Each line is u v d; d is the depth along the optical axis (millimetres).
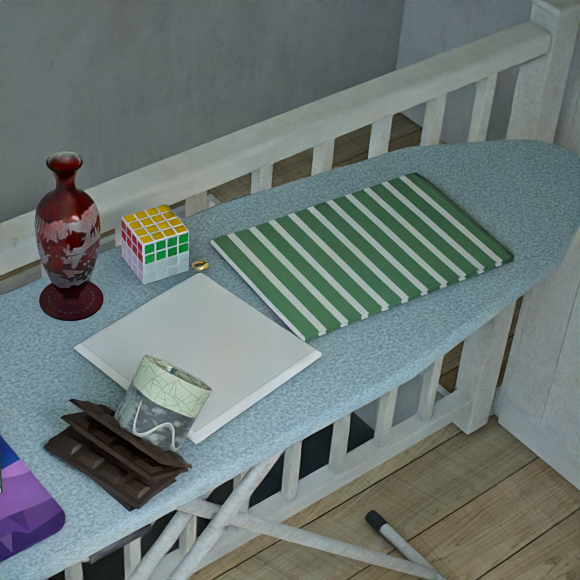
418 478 2577
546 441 2602
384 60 3479
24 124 2809
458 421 2679
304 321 1537
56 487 1334
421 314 1576
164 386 1322
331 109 1852
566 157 1855
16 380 1447
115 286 1579
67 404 1425
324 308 1561
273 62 3207
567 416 2542
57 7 2692
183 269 1603
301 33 3214
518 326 2559
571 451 2560
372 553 2152
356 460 2475
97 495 1330
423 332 1552
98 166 3021
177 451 1360
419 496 2541
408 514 2505
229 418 1420
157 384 1324
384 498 2532
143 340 1503
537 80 2143
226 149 1760
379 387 1482
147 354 1487
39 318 1527
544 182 1804
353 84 3452
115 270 1601
